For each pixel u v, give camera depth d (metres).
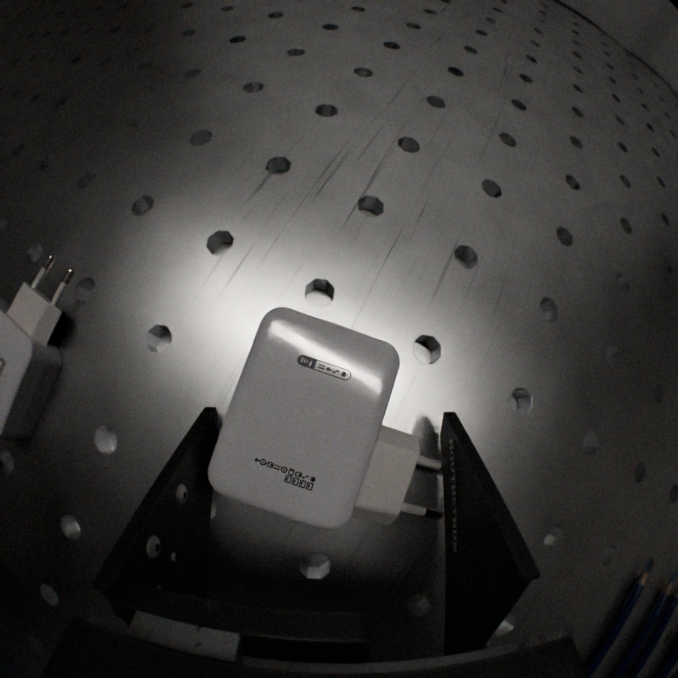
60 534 0.112
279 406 0.110
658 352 0.154
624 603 0.116
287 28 0.192
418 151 0.168
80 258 0.141
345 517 0.104
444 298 0.149
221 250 0.160
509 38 0.218
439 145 0.170
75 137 0.159
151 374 0.133
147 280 0.141
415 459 0.115
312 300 0.157
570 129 0.190
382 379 0.115
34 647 0.090
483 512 0.079
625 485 0.135
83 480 0.120
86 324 0.135
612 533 0.129
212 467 0.105
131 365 0.133
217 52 0.181
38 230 0.143
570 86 0.208
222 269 0.145
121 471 0.123
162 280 0.142
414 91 0.180
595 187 0.178
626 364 0.150
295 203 0.154
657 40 0.231
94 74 0.175
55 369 0.125
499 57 0.204
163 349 0.147
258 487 0.104
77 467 0.121
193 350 0.136
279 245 0.149
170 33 0.188
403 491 0.113
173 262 0.144
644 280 0.165
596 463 0.137
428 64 0.190
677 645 0.100
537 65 0.210
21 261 0.139
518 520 0.129
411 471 0.114
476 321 0.148
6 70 0.183
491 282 0.153
